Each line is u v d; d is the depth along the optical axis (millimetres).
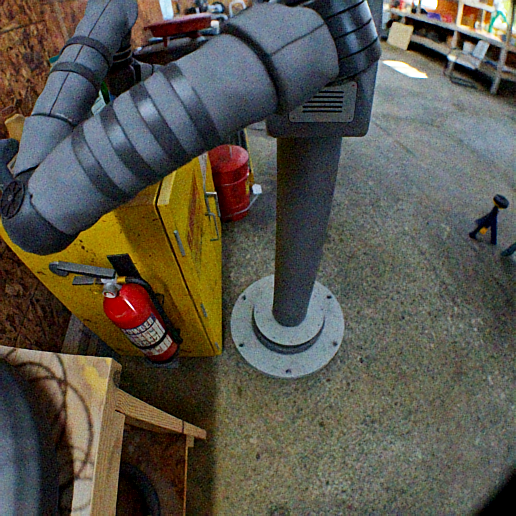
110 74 397
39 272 738
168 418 593
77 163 225
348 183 1910
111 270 598
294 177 598
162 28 1312
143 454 686
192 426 800
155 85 215
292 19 188
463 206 1590
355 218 1670
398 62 4346
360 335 1172
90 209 249
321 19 190
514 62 2953
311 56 200
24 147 257
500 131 2289
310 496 754
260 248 1620
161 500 585
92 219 263
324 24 192
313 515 699
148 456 681
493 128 2343
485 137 2207
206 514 758
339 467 809
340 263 1464
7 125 570
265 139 2476
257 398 1066
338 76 229
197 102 213
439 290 1226
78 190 233
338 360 1115
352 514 667
